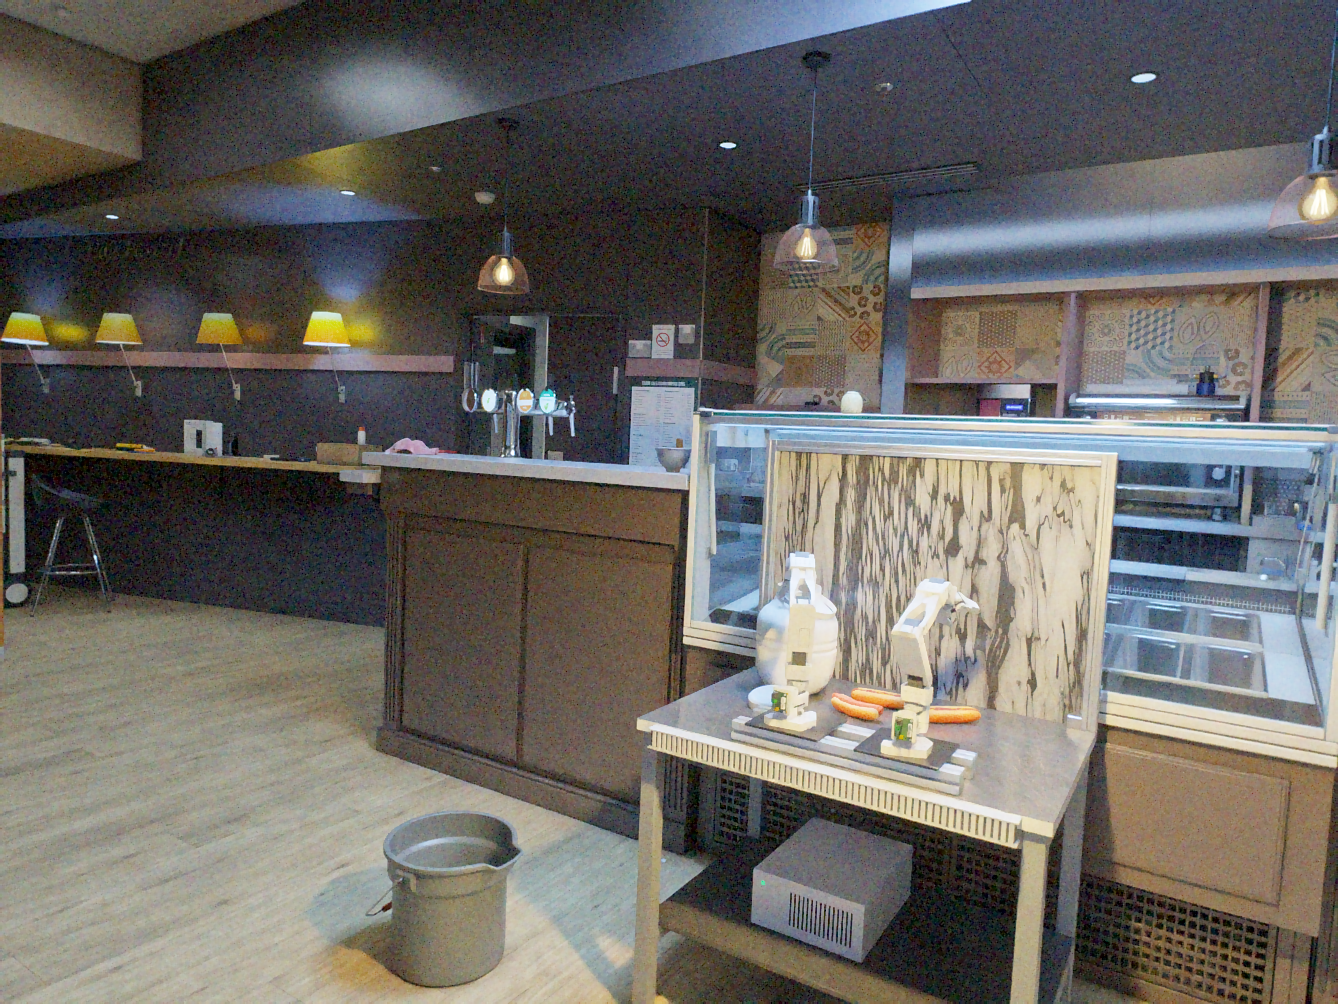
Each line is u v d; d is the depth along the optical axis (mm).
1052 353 4529
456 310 5361
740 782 2693
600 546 2915
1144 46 2715
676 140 3759
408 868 2011
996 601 2070
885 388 4406
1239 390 4100
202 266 5964
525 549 3095
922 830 2393
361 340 5590
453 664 3289
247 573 5984
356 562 5695
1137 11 2504
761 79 3086
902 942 1912
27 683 4193
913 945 1902
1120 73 2914
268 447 5869
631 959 2192
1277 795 1846
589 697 2944
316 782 3186
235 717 3841
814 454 2304
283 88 4219
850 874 1949
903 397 4360
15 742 3445
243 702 4048
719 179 4298
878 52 2835
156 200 5201
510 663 3132
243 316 5877
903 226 4330
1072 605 1981
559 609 3000
